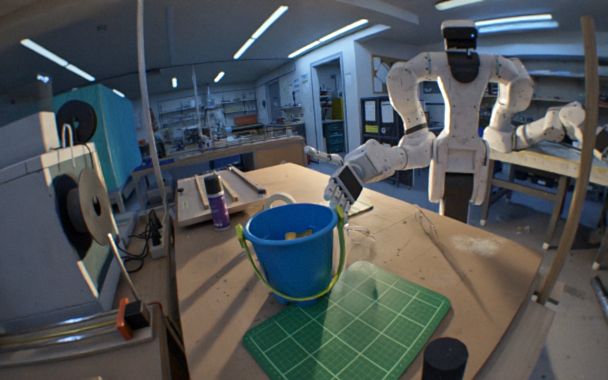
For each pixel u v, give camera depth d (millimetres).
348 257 529
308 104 4985
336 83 6115
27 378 152
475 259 453
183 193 953
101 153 1416
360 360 279
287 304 403
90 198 414
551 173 1913
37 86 1932
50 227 322
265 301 412
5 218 245
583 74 2032
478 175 784
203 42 2933
